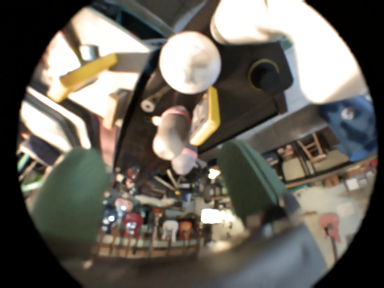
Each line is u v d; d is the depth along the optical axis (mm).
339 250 595
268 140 1660
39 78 149
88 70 110
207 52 82
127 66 181
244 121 472
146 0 422
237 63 178
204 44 78
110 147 482
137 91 587
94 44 130
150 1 432
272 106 384
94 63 116
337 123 723
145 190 1833
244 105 258
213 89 220
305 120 1192
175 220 2015
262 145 1788
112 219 1217
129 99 257
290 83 185
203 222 2257
